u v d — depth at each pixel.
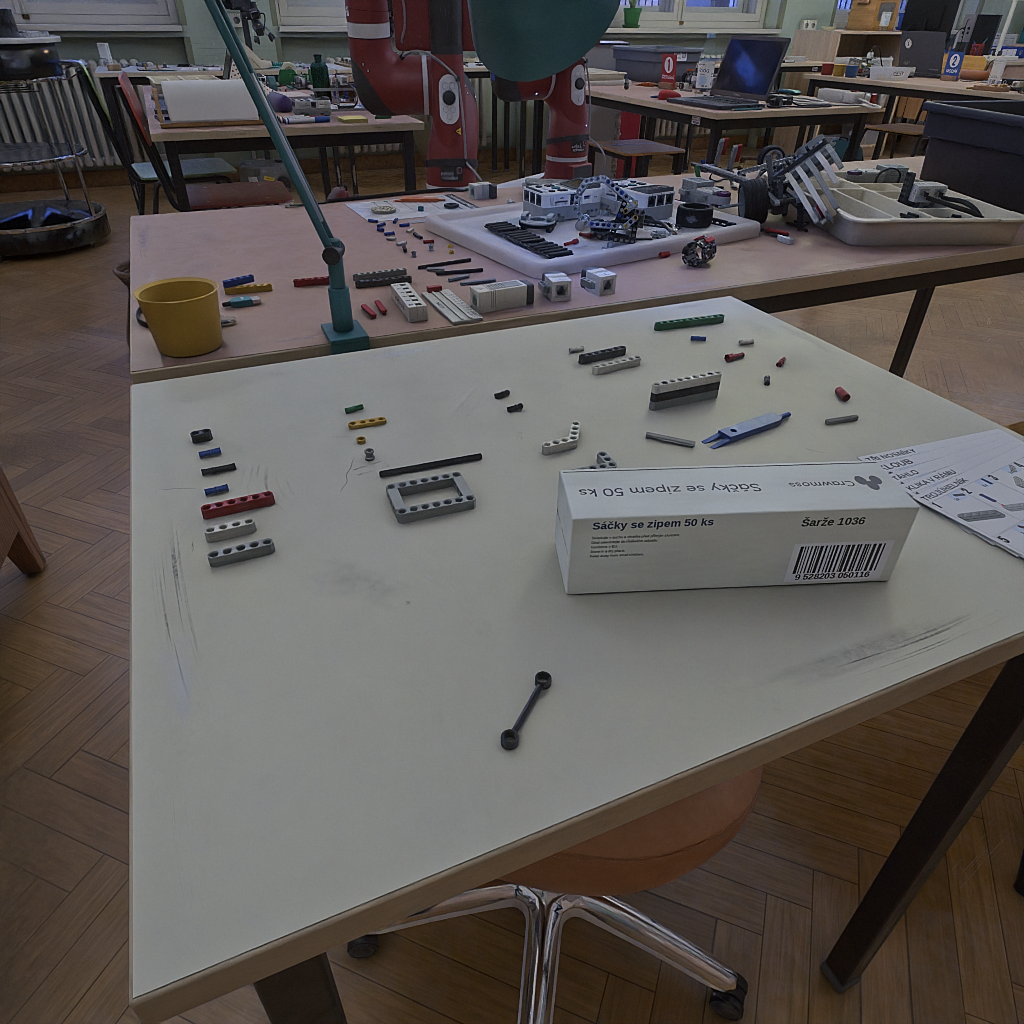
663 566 0.410
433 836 0.294
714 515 0.391
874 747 1.184
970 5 6.822
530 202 1.129
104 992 0.877
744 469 0.429
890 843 1.047
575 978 0.896
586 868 0.555
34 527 1.661
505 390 0.631
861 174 1.299
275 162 4.790
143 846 0.289
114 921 0.946
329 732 0.336
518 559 0.445
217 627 0.393
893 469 0.536
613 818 0.314
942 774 0.663
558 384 0.656
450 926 0.945
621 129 5.074
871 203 1.202
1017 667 0.571
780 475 0.424
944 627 0.399
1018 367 2.490
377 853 0.288
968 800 0.645
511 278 0.917
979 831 1.064
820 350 0.730
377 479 0.519
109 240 3.726
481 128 5.561
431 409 0.612
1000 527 0.473
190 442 0.560
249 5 4.093
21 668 1.306
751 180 1.118
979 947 0.931
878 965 0.912
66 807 1.080
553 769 0.321
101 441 1.994
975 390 2.331
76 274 3.244
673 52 3.523
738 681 0.365
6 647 1.348
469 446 0.560
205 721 0.341
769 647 0.385
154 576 0.427
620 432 0.581
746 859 1.025
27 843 1.033
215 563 0.433
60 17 4.370
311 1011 0.358
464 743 0.332
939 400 0.637
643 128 5.735
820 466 0.433
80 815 1.069
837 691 0.360
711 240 0.963
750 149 6.534
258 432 0.575
